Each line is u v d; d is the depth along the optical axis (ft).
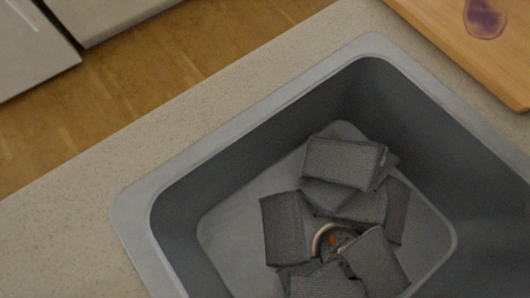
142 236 1.088
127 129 1.271
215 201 1.700
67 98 4.741
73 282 1.031
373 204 1.606
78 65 5.003
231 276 1.610
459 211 1.617
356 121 1.933
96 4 4.453
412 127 1.553
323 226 1.718
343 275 1.520
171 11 5.519
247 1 5.643
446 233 1.714
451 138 1.387
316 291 1.438
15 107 4.665
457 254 1.624
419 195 1.801
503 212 1.379
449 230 1.721
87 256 1.066
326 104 1.663
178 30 5.336
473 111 1.316
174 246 1.246
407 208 1.714
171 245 1.219
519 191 1.251
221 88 1.359
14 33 3.910
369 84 1.619
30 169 4.259
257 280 1.604
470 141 1.311
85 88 4.820
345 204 1.563
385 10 1.567
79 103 4.706
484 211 1.471
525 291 1.068
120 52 5.122
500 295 1.135
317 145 1.659
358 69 1.525
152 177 1.179
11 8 3.675
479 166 1.346
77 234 1.096
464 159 1.393
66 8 4.229
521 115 1.319
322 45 1.467
